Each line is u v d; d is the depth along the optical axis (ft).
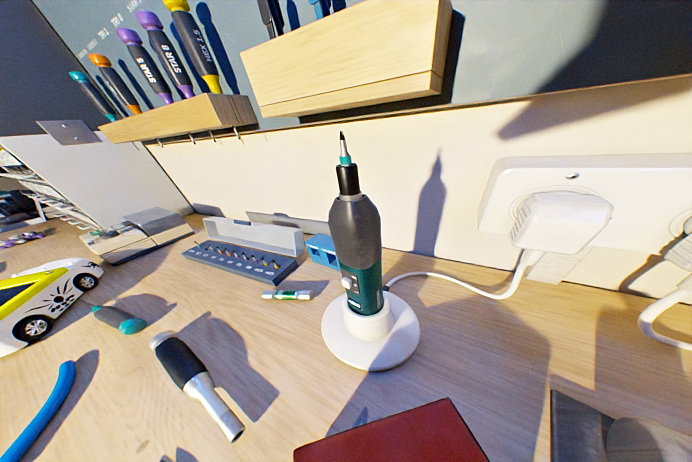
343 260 0.369
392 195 0.752
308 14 0.470
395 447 0.272
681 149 0.393
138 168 1.341
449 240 0.769
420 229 0.796
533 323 0.543
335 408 0.425
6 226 2.259
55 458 0.400
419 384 0.447
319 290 0.737
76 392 0.508
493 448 0.352
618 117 0.402
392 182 0.717
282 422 0.413
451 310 0.605
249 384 0.483
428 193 0.684
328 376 0.480
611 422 0.352
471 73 0.415
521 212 0.447
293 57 0.415
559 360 0.460
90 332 0.674
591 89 0.394
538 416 0.382
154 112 0.748
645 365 0.435
